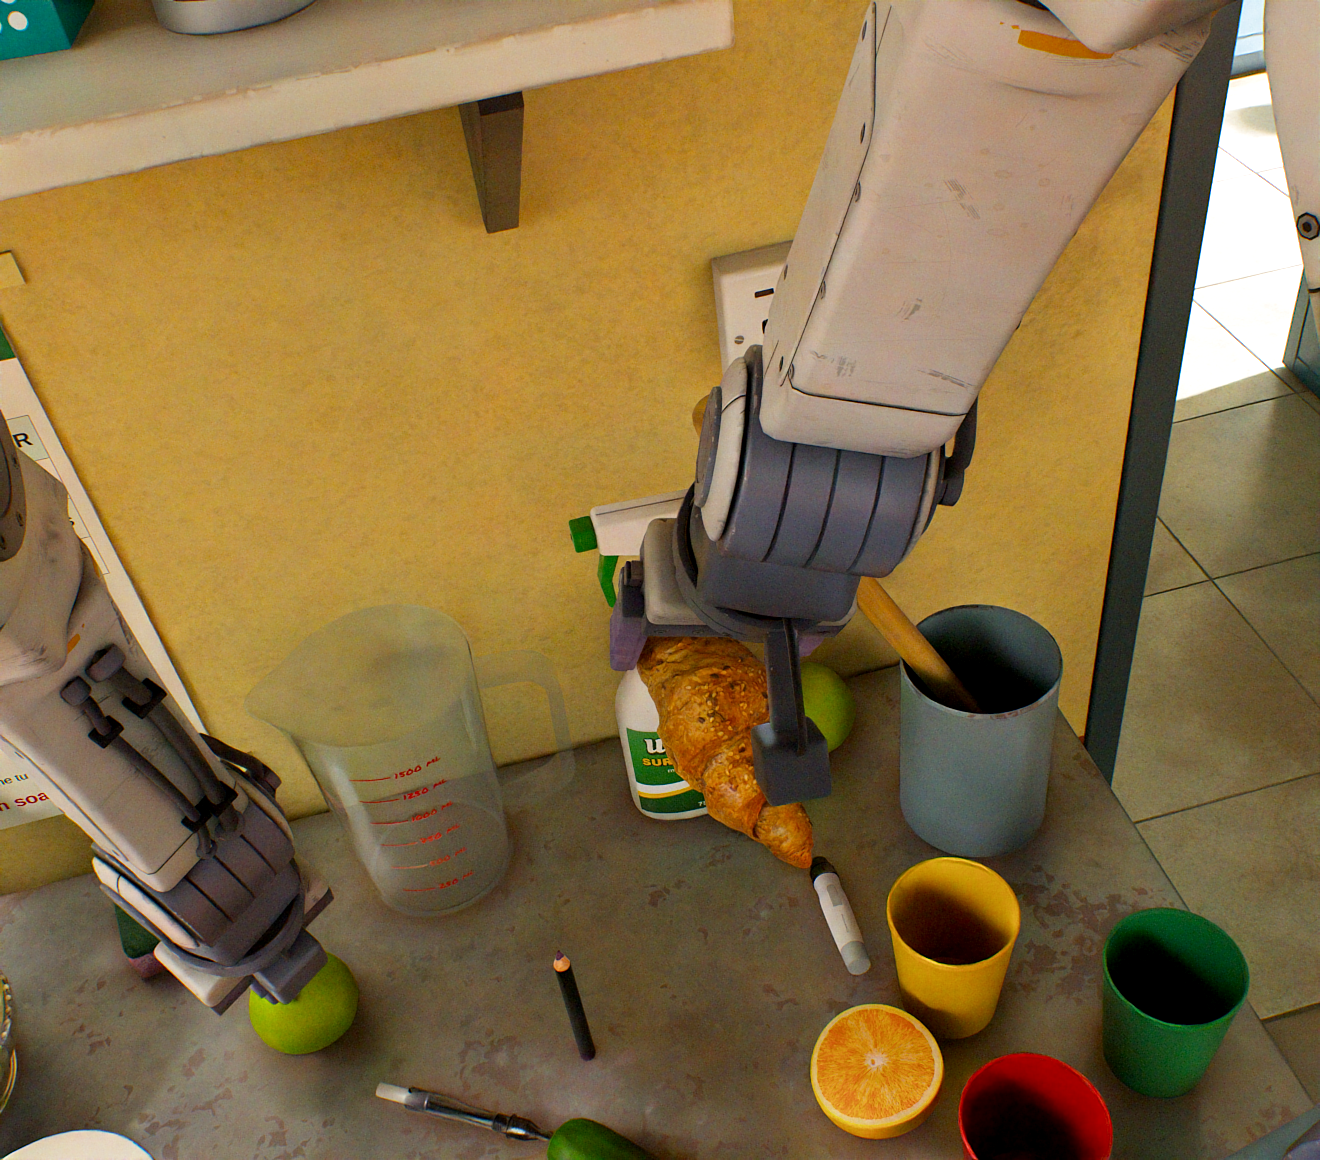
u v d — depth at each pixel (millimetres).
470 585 925
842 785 986
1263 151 3243
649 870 951
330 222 740
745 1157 792
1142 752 1957
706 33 505
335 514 863
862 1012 803
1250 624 2117
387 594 914
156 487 821
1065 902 892
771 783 480
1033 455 968
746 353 424
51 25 527
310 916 708
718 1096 821
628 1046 853
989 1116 744
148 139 483
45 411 771
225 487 832
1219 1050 806
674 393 864
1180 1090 780
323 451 831
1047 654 884
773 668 488
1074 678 1139
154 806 498
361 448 836
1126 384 946
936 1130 790
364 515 869
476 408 837
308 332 779
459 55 490
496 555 914
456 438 848
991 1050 822
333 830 1012
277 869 584
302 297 764
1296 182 205
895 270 303
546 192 758
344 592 904
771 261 792
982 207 283
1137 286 894
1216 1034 733
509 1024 874
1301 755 1919
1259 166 3191
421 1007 891
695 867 948
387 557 894
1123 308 903
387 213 745
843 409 351
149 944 916
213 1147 836
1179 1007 813
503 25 496
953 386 339
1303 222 207
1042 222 286
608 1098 829
